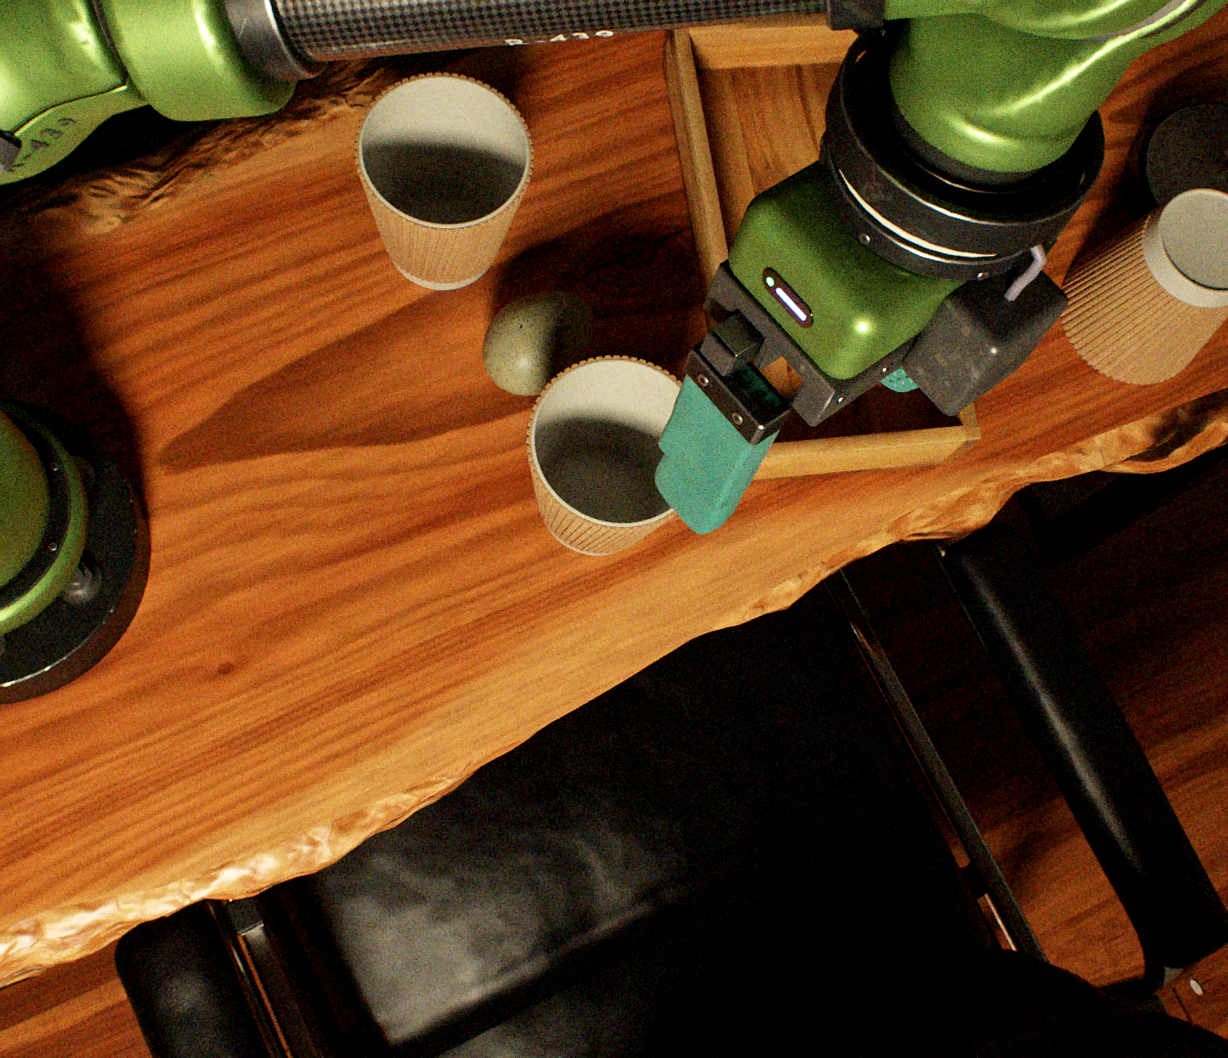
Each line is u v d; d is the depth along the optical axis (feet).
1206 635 5.862
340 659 2.834
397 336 3.035
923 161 1.275
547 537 2.962
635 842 3.622
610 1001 3.517
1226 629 5.882
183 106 1.070
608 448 3.020
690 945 3.587
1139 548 5.925
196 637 2.805
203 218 3.044
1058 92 1.051
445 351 3.041
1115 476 5.999
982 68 1.075
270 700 2.793
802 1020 3.588
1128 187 3.360
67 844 2.669
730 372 1.334
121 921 2.674
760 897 3.647
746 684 3.791
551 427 2.808
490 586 2.917
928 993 3.450
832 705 3.819
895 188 1.138
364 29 1.037
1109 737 3.277
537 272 3.121
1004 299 1.262
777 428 1.354
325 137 3.136
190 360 2.956
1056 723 3.282
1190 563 5.940
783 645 3.839
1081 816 3.287
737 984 3.574
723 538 3.016
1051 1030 3.135
